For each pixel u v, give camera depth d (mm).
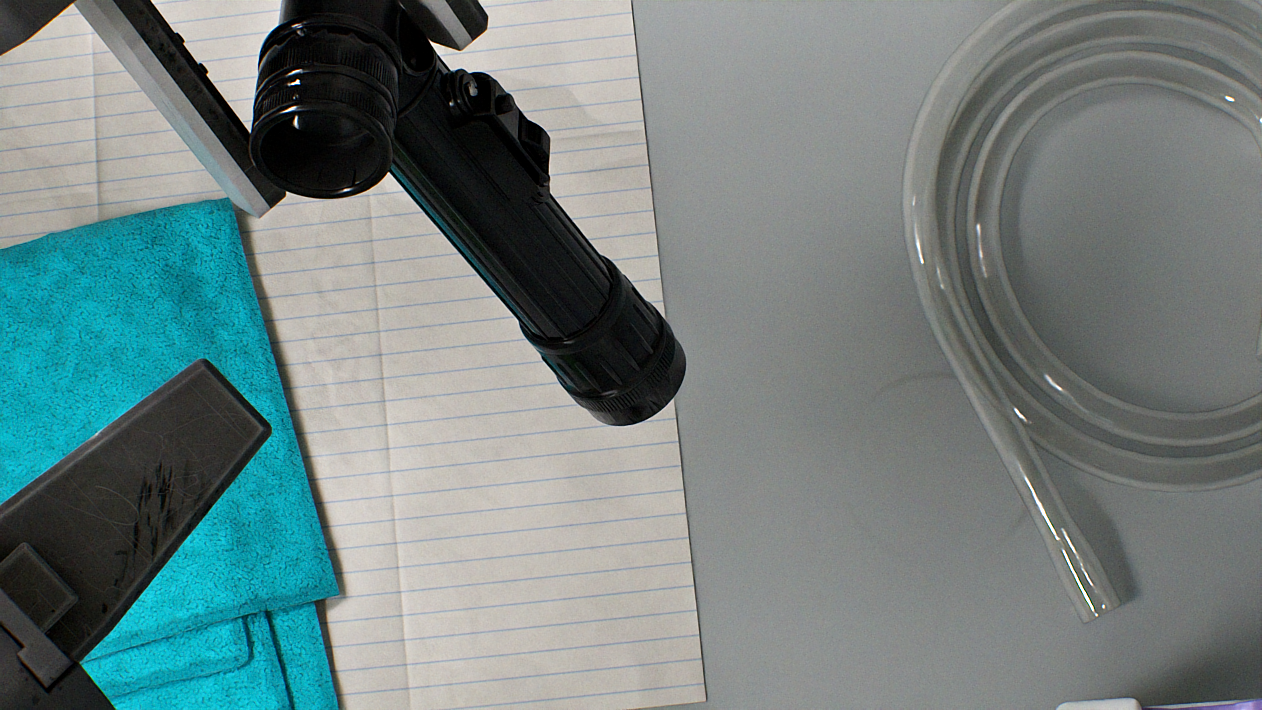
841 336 812
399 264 823
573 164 829
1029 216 819
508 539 799
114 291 809
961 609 788
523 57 839
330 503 804
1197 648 782
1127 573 789
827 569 793
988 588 789
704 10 841
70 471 505
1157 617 785
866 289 815
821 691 783
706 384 809
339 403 812
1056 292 812
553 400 809
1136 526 792
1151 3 836
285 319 820
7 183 836
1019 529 794
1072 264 815
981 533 794
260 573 788
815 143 828
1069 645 784
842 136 828
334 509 803
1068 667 782
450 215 571
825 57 836
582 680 787
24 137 839
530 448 806
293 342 818
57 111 841
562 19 842
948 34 836
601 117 833
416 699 787
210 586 783
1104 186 821
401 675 789
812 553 794
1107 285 812
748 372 810
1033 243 817
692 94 834
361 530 801
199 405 514
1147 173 821
